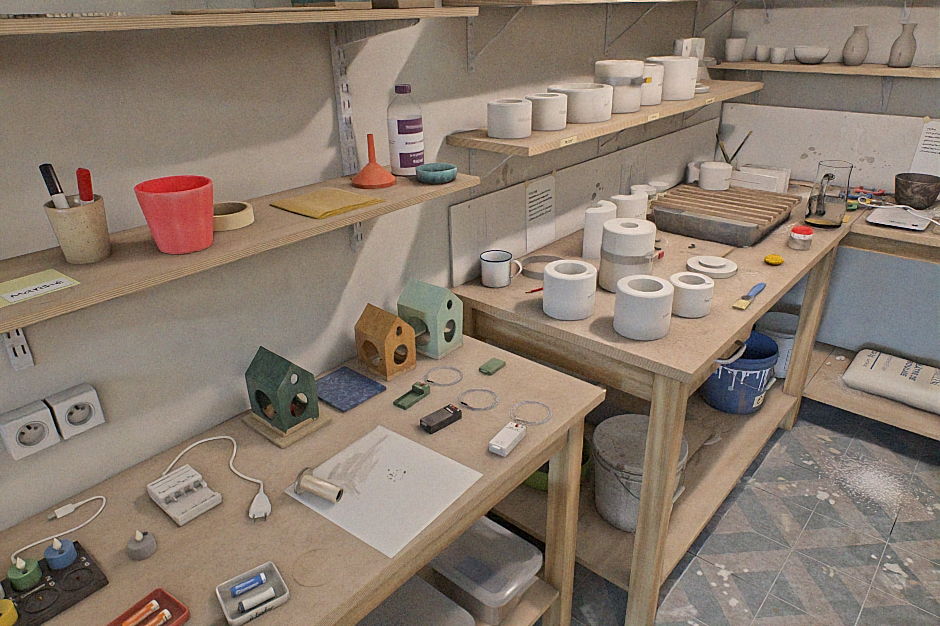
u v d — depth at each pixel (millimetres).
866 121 2512
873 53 2434
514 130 1526
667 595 1879
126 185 1067
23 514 1085
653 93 1961
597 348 1486
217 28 1110
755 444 2250
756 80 2728
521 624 1524
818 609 1826
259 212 1142
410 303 1533
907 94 2408
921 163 2439
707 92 2236
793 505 2202
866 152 2547
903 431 2563
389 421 1314
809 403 2752
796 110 2660
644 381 1473
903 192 2323
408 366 1486
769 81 2701
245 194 1234
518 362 1519
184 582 954
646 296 1430
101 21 752
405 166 1349
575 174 2082
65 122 977
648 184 2432
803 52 2428
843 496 2237
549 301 1583
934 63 2326
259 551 1006
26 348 1006
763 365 2308
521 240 1953
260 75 1192
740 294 1698
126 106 1035
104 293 837
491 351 1570
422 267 1668
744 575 1939
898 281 2635
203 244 966
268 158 1251
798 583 1909
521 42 1724
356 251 1463
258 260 1295
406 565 1078
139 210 1094
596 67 1851
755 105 2756
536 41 1770
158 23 799
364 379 1446
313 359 1474
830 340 2891
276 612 904
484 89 1664
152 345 1176
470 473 1163
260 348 1283
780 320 2659
